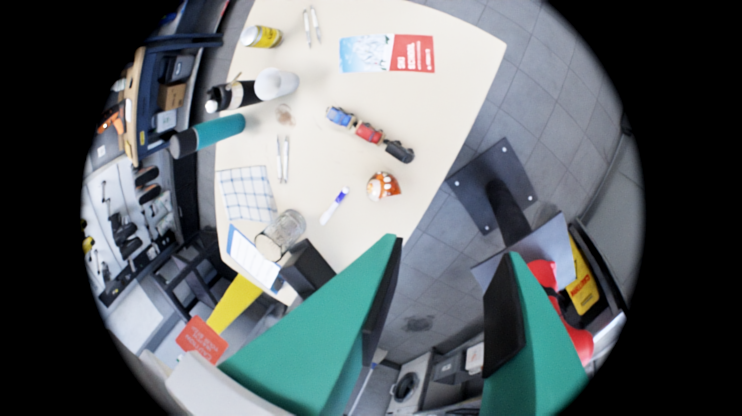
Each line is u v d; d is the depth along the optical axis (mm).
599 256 942
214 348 821
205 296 1705
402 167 508
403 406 1630
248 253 852
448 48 341
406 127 461
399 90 424
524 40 637
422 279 1609
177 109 1278
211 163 1721
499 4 558
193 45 829
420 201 534
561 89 686
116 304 1065
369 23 354
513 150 992
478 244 1340
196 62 1007
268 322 1992
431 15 305
